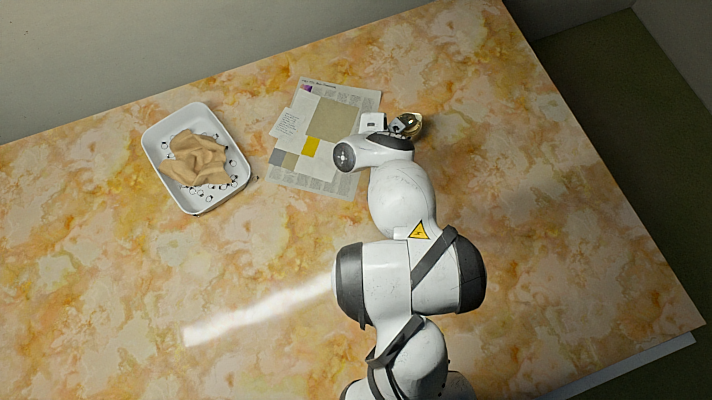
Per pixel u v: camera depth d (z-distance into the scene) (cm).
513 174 124.1
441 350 52.9
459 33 140.8
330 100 133.6
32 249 120.3
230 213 122.4
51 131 132.6
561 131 128.2
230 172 125.8
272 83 136.3
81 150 130.2
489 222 119.6
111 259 118.8
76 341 111.9
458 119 130.4
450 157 126.4
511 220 119.6
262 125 131.4
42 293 116.2
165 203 123.9
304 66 138.1
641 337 108.8
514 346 108.8
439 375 53.5
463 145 127.5
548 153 126.0
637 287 112.8
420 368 51.4
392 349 51.9
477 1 144.9
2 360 110.9
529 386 105.7
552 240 117.5
